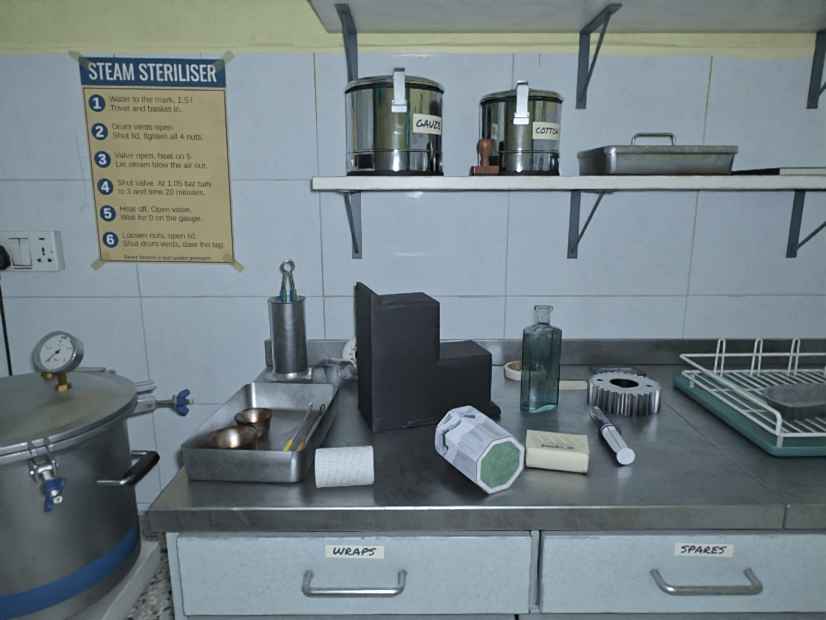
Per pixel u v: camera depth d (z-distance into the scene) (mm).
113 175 1168
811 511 692
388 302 881
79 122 1147
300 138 1156
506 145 984
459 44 1128
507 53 1124
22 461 784
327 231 1197
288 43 1127
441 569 711
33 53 1118
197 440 793
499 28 1088
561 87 1138
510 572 712
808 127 1157
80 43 1125
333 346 1234
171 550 726
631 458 787
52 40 1124
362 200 1183
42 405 840
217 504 694
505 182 948
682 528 697
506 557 708
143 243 1198
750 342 1237
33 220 1189
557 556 708
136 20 1117
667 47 1119
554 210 1190
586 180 948
